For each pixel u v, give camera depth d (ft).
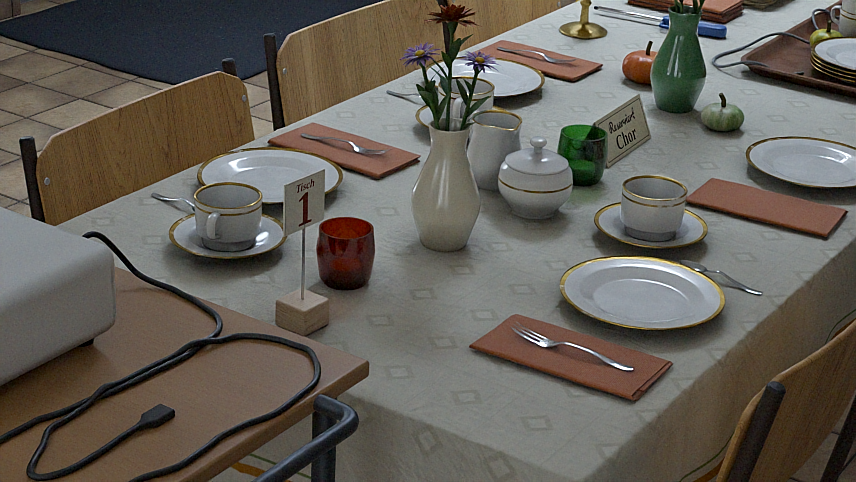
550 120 8.129
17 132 14.287
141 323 5.151
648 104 8.413
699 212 7.165
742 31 9.665
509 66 8.688
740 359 6.122
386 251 6.647
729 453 5.421
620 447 5.369
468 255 6.651
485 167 7.192
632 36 9.465
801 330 6.620
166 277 6.334
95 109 14.891
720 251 6.803
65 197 7.075
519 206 6.954
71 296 4.780
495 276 6.485
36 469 4.369
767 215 7.097
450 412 5.513
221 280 6.338
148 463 4.423
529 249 6.732
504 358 5.839
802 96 8.648
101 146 7.285
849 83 8.848
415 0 9.257
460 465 5.401
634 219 6.746
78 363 4.900
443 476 5.448
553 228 6.936
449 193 6.530
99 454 4.426
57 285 4.722
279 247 6.632
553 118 8.157
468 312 6.186
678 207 6.724
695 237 6.768
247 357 4.984
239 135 8.006
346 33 8.858
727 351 6.011
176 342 5.049
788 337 6.539
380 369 5.759
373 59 9.061
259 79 15.842
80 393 4.741
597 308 6.168
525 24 9.576
